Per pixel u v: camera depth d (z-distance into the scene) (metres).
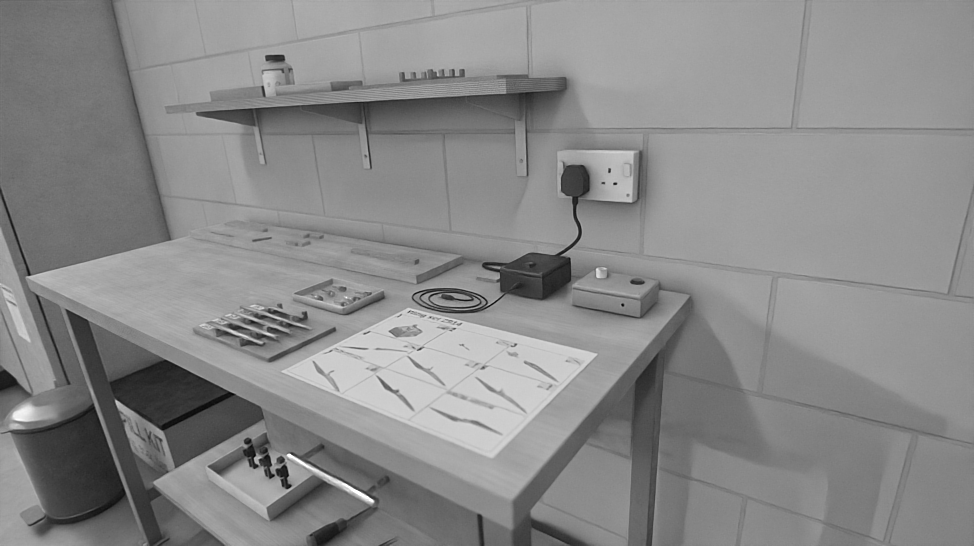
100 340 1.935
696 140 0.863
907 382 0.793
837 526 0.921
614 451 1.152
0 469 1.917
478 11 1.017
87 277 1.227
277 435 0.815
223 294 1.062
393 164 1.269
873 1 0.683
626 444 1.128
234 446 1.662
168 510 1.684
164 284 1.145
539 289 0.932
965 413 0.761
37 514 1.626
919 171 0.709
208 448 1.834
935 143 0.691
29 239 1.718
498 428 0.590
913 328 0.768
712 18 0.796
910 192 0.722
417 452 0.559
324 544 1.274
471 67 1.064
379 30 1.169
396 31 1.143
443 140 1.161
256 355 0.785
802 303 0.846
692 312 0.956
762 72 0.781
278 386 0.705
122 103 1.880
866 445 0.854
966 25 0.638
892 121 0.710
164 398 1.840
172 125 1.814
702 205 0.889
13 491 1.798
